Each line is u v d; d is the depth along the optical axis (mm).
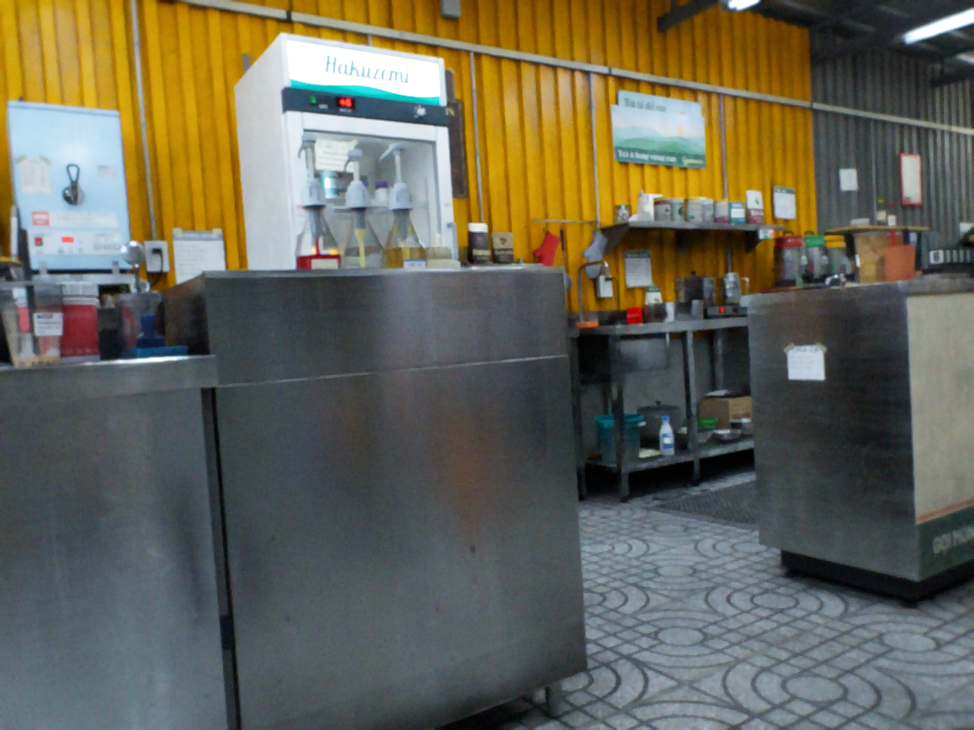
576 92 4373
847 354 2244
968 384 2268
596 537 3141
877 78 5991
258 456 1310
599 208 4469
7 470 1106
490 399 1564
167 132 3208
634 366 3842
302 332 1353
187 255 3238
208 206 3307
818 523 2367
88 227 2797
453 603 1518
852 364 2234
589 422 4431
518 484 1602
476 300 1548
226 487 1281
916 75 6322
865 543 2245
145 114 3172
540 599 1634
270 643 1322
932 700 1681
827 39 5479
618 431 3699
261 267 3037
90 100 3043
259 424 1310
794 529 2440
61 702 1144
